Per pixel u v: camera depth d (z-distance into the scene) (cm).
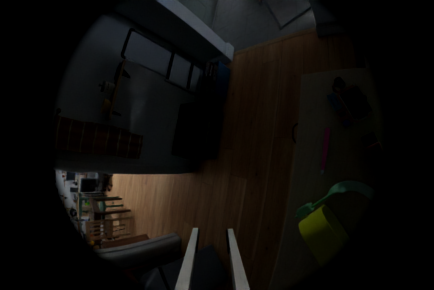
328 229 19.1
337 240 17.8
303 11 118.9
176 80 165.3
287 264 27.9
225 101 168.4
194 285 104.3
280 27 132.6
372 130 22.8
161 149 157.1
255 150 133.9
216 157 163.3
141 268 134.8
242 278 11.3
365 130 23.6
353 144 24.7
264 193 121.8
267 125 130.2
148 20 123.0
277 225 109.9
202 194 168.0
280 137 121.0
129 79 128.5
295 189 30.3
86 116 105.7
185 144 174.5
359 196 22.5
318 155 28.5
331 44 103.0
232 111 159.2
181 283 10.5
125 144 122.2
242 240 126.4
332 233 18.5
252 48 154.6
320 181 27.5
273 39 138.9
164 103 156.5
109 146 111.7
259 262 112.4
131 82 130.1
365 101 23.4
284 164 115.3
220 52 160.9
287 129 118.2
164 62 152.8
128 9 108.7
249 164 135.5
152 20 122.9
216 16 210.4
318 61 108.9
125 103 127.8
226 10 197.1
